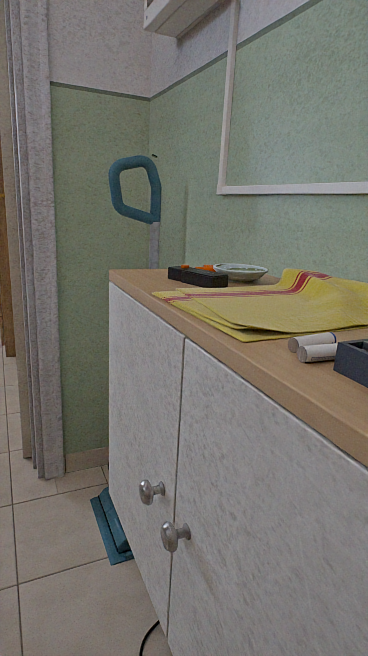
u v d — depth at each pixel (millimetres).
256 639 368
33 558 1205
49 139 1219
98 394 1548
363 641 251
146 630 1020
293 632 316
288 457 306
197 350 437
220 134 938
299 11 679
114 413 803
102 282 1430
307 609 299
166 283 660
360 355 307
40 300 1346
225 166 920
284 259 761
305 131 687
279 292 608
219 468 410
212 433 419
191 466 475
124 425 740
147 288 613
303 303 548
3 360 2638
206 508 445
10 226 1389
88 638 993
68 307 1407
